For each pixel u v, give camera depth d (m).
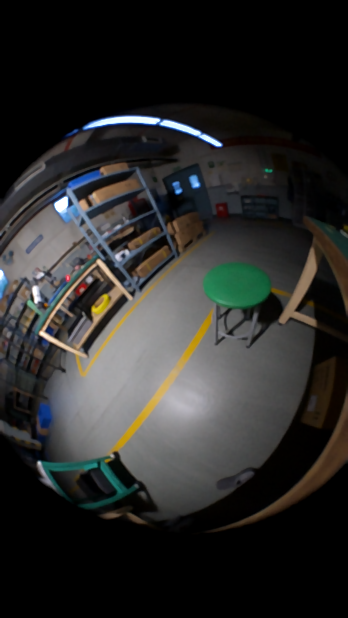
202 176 2.035
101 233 2.413
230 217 2.903
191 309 1.077
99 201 0.623
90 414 0.706
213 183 2.089
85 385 0.930
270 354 0.641
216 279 0.474
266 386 0.542
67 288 0.784
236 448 0.372
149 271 1.544
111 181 0.619
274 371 0.572
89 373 1.013
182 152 1.265
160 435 0.534
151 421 0.609
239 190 2.004
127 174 0.635
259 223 2.059
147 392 0.750
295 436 0.260
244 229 1.941
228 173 1.619
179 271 1.533
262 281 0.392
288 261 1.046
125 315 1.357
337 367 0.238
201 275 1.331
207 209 3.282
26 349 1.328
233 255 1.405
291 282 0.877
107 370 0.967
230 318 0.898
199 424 0.535
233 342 0.783
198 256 1.641
